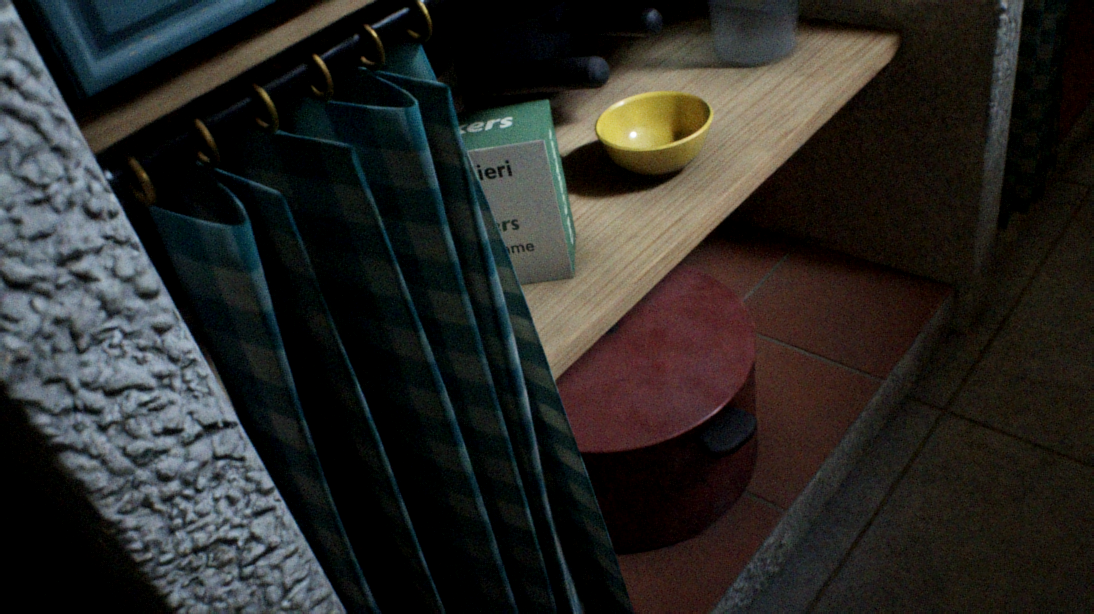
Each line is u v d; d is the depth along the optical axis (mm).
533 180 671
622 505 840
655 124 845
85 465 311
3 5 251
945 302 1077
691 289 918
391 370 428
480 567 505
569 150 880
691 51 997
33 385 289
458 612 573
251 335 350
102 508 321
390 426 465
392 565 567
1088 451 962
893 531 933
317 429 490
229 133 376
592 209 795
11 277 274
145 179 320
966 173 996
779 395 1008
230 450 354
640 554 884
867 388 992
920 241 1088
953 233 1051
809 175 1141
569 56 988
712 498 868
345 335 432
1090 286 1148
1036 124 1053
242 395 385
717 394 813
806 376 1022
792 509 897
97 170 286
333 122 381
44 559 961
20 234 273
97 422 309
